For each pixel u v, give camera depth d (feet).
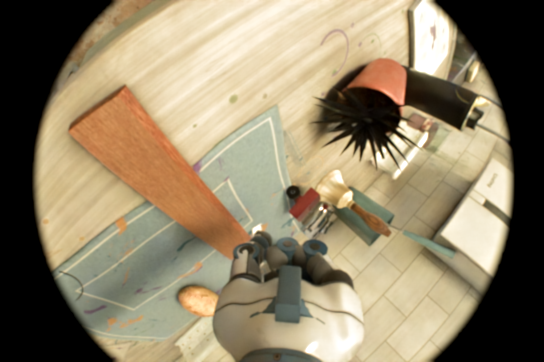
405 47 1.115
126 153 0.518
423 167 2.074
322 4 0.658
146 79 0.495
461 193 1.815
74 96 0.411
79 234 0.597
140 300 0.968
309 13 0.653
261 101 0.753
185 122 0.627
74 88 0.402
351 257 1.863
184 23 0.472
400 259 1.723
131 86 0.483
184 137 0.653
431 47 1.263
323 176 1.394
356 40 0.854
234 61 0.608
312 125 1.011
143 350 1.306
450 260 1.491
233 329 0.411
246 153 0.848
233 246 1.104
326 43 0.771
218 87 0.627
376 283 1.689
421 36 1.116
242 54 0.610
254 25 0.577
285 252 0.604
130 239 0.733
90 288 0.731
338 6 0.699
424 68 1.332
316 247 0.610
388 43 0.999
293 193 1.167
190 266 1.061
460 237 1.339
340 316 0.417
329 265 0.537
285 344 0.349
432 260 1.631
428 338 1.347
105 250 0.688
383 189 2.096
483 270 1.183
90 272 0.693
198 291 1.113
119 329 0.993
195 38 0.508
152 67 0.488
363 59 0.956
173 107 0.579
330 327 0.398
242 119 0.748
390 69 0.839
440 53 1.371
